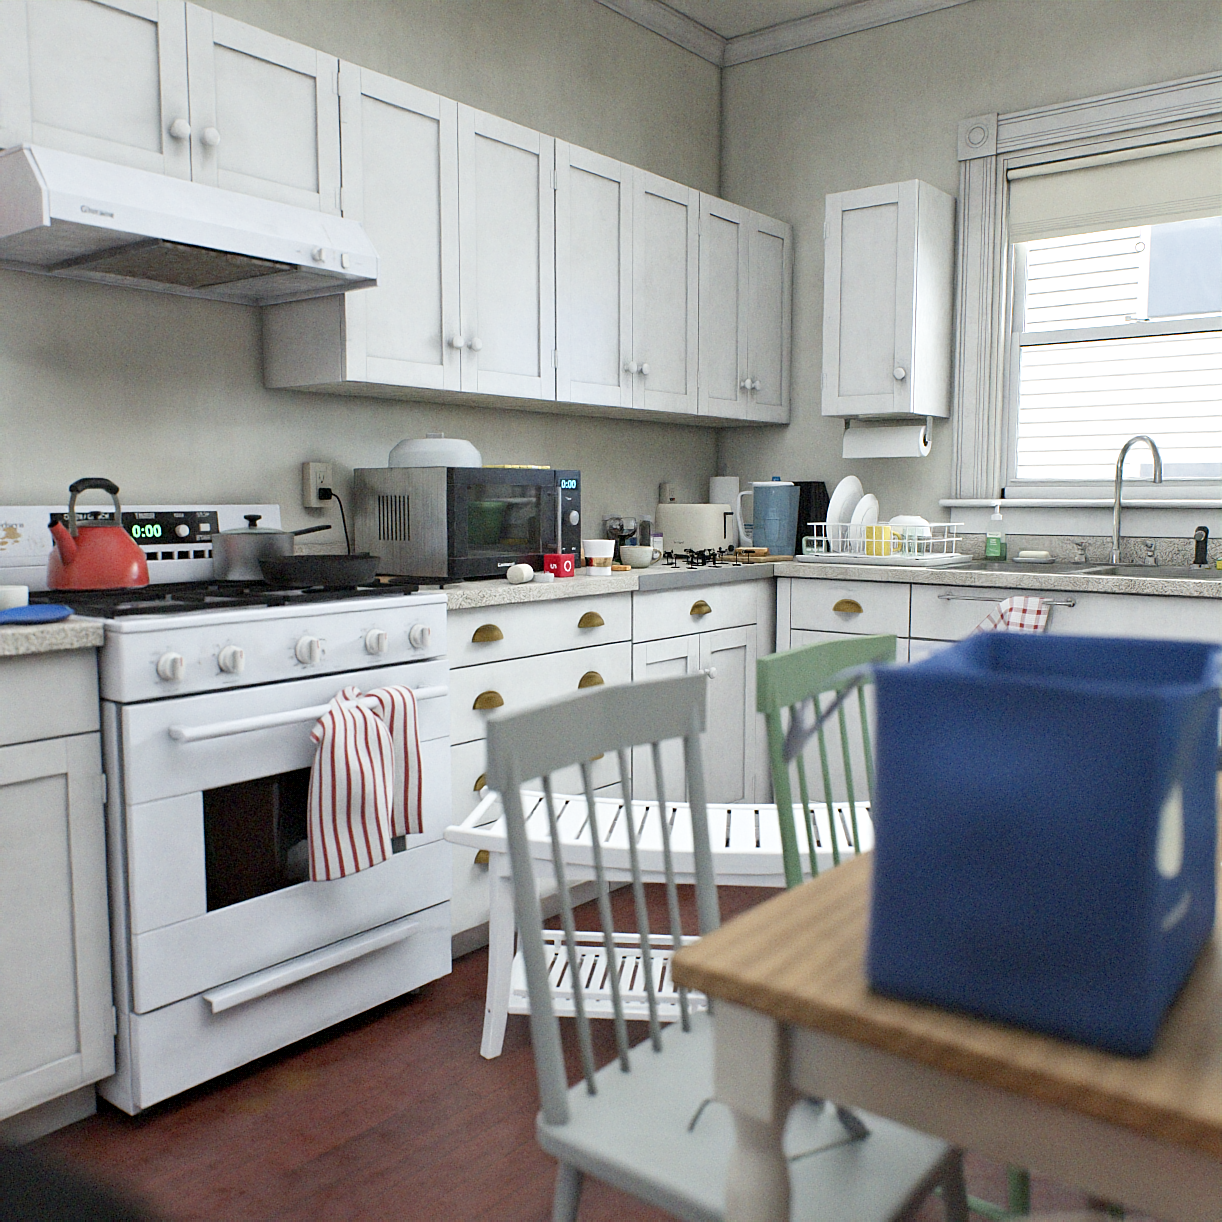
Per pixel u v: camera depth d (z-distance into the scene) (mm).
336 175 2662
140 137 2296
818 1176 1165
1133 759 767
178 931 2076
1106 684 777
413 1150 2012
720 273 3938
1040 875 801
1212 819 997
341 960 2341
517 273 3162
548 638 2927
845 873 1174
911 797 853
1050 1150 824
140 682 1997
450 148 2932
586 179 3362
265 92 2512
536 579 2918
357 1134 2062
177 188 2254
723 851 2256
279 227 2409
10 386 2432
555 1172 1946
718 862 2257
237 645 2144
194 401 2768
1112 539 3580
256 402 2902
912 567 3539
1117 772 772
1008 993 824
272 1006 2256
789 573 3703
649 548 3470
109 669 1995
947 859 838
